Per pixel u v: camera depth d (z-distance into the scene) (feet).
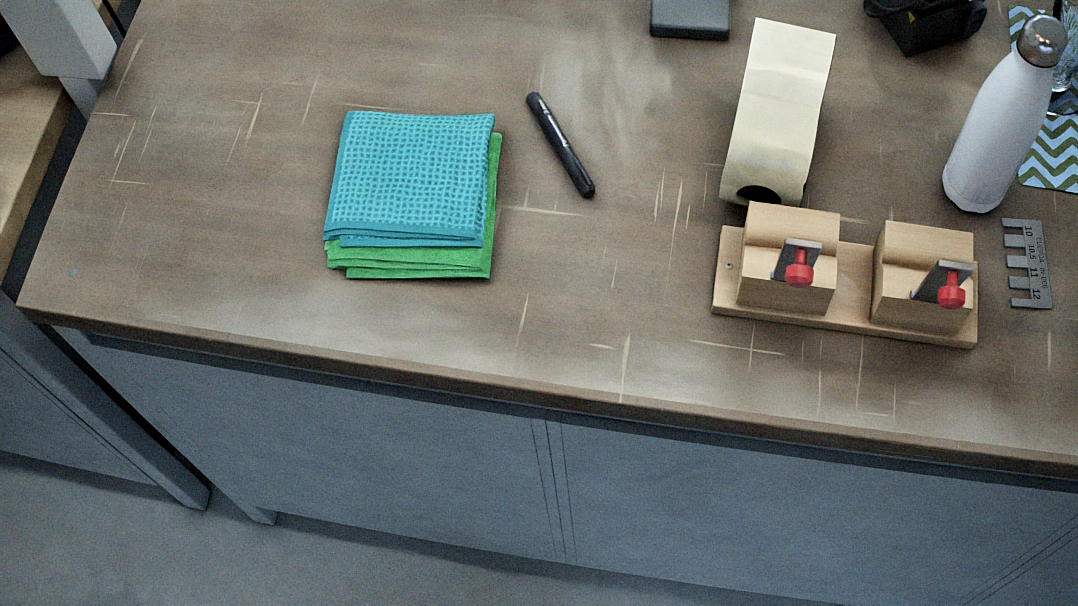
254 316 3.705
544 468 4.253
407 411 3.956
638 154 3.862
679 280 3.641
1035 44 2.921
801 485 3.886
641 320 3.590
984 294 3.530
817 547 4.581
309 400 4.068
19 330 4.264
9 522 6.482
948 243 3.344
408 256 3.694
